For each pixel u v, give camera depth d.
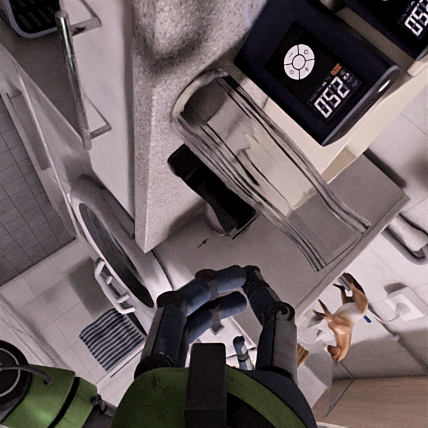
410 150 0.816
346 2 0.347
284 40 0.306
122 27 0.325
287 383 0.154
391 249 1.024
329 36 0.284
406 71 0.391
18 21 0.774
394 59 0.397
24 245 2.085
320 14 0.284
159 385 0.150
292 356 0.184
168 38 0.258
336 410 1.491
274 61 0.316
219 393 0.121
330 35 0.283
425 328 1.096
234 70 0.362
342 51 0.281
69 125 0.727
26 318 2.206
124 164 0.535
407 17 0.311
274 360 0.177
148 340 0.184
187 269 0.661
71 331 2.222
